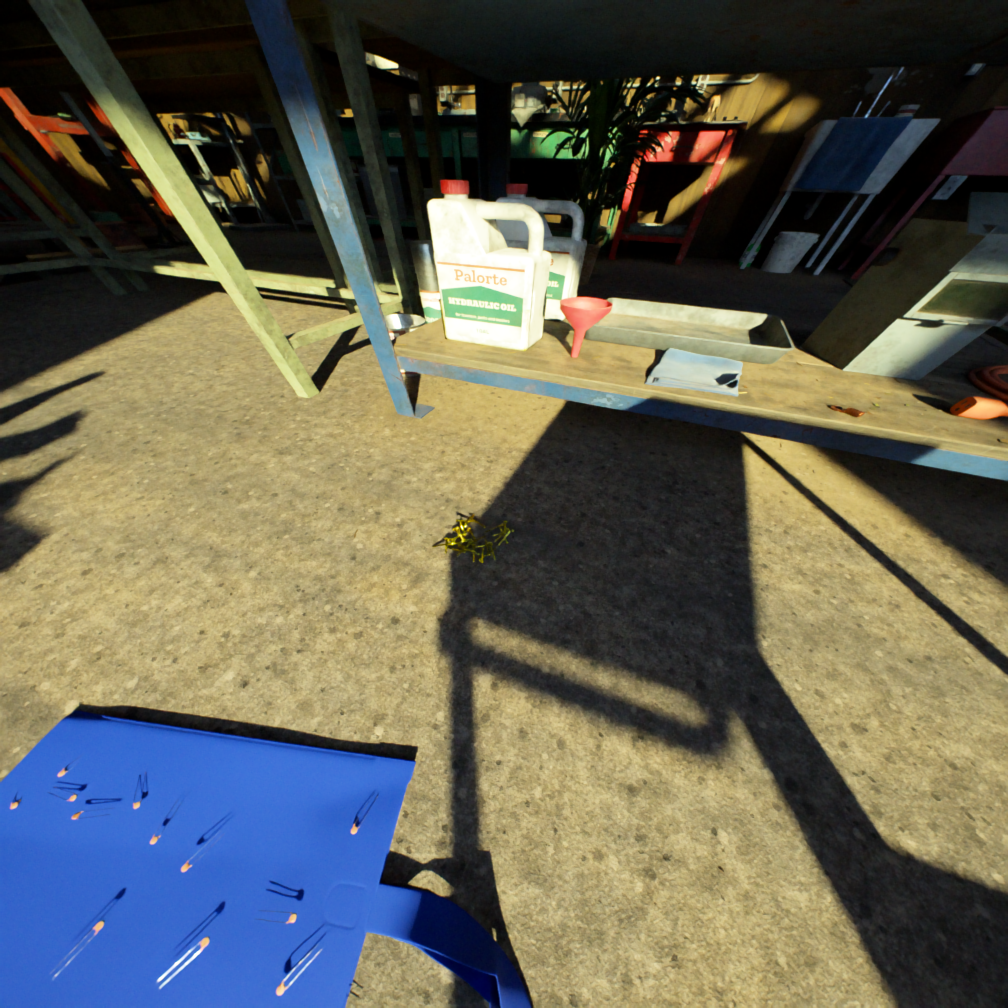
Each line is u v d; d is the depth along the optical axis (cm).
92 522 56.6
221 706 37.4
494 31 40.3
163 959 24.9
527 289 56.9
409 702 38.1
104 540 53.9
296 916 26.2
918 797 33.1
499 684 39.7
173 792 31.6
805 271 255.9
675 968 25.5
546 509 61.4
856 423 49.5
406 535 56.1
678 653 42.9
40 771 32.5
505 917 27.1
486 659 41.8
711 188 223.4
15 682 38.7
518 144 230.3
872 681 40.9
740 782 33.7
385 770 33.2
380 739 35.6
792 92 211.2
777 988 25.0
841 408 52.3
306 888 27.5
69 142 323.8
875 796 33.1
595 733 36.4
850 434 50.7
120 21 76.1
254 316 70.5
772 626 45.8
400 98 115.1
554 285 75.9
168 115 344.5
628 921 27.1
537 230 52.4
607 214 291.5
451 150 245.1
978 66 182.7
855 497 65.8
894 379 61.7
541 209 68.3
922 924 27.3
